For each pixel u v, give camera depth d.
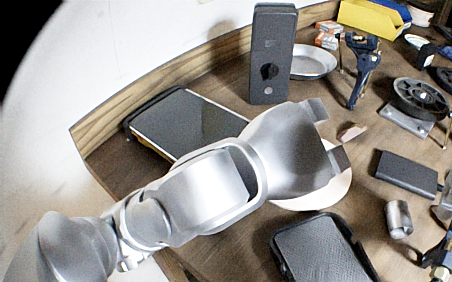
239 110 0.523
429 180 0.481
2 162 0.253
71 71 0.307
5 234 0.304
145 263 0.799
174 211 0.192
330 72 0.638
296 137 0.259
